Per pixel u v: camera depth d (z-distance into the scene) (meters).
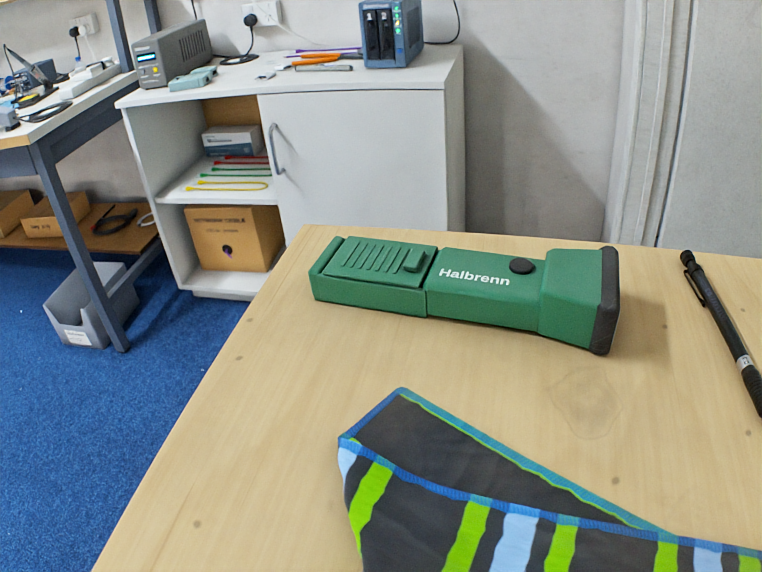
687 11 0.941
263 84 1.198
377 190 1.289
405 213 1.310
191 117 1.640
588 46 1.310
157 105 1.457
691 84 1.003
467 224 1.766
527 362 0.251
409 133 1.177
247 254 1.669
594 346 0.244
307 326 0.286
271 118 1.231
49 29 1.622
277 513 0.197
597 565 0.163
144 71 1.299
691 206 1.177
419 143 1.186
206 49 1.481
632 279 0.293
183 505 0.201
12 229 1.922
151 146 1.461
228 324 1.636
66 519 1.085
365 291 0.285
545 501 0.189
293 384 0.253
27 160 1.174
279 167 1.312
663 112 1.104
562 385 0.237
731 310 0.263
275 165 1.268
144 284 1.858
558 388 0.235
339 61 1.311
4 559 0.986
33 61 1.724
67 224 1.274
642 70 1.067
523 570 0.167
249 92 1.198
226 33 1.530
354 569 0.176
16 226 1.943
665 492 0.184
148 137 1.441
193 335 1.607
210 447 0.225
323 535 0.188
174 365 1.504
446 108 1.139
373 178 1.271
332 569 0.177
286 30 1.384
